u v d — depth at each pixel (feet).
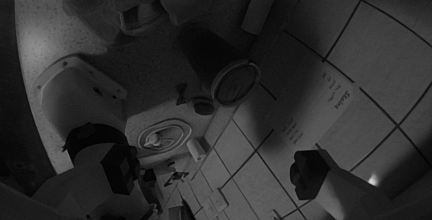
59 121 0.868
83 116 0.911
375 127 0.888
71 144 0.841
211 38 1.039
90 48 0.965
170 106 1.681
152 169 2.301
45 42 0.773
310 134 1.279
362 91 0.957
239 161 1.923
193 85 1.638
